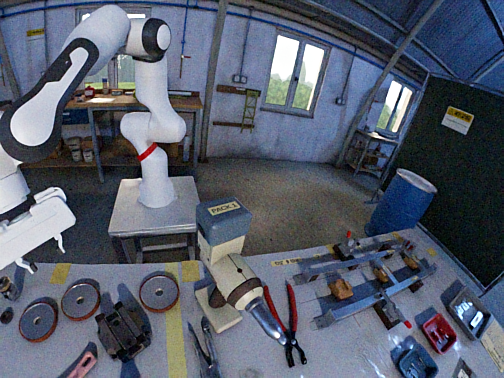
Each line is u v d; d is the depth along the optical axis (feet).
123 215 2.475
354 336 1.374
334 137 10.830
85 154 6.057
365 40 7.556
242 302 0.924
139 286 1.493
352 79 8.991
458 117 4.600
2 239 0.775
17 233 0.852
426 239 6.825
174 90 7.227
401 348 1.260
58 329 1.004
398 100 10.540
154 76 1.813
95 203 5.576
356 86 9.269
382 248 2.255
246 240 5.521
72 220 1.138
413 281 1.792
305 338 1.350
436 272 2.071
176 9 5.724
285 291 1.705
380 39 6.551
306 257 2.090
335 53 8.035
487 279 3.671
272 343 1.297
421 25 5.391
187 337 1.242
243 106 8.642
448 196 5.187
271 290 1.696
